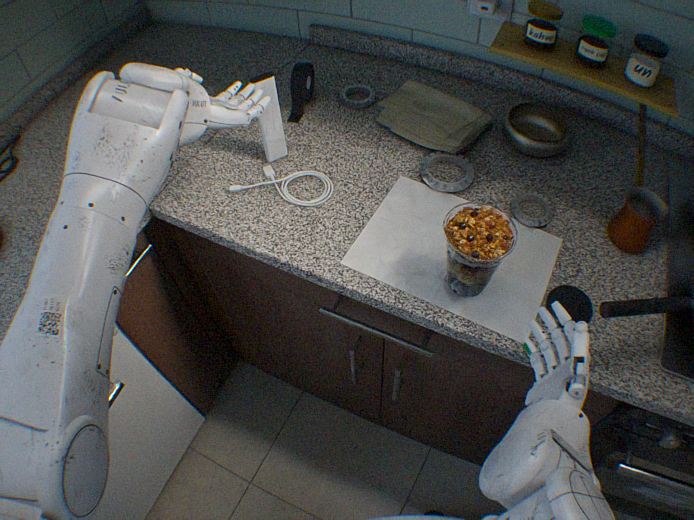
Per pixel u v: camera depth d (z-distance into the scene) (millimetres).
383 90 977
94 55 1144
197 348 1215
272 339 1166
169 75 427
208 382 1331
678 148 842
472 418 986
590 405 718
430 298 679
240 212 790
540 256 713
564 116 919
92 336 304
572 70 719
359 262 721
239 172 847
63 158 918
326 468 1380
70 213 318
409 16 958
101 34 1153
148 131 362
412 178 819
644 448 693
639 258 703
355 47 1065
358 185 814
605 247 719
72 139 342
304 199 800
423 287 690
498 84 970
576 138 877
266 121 784
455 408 982
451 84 986
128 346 931
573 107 918
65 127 989
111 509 1006
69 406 266
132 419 1013
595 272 692
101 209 330
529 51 752
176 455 1265
